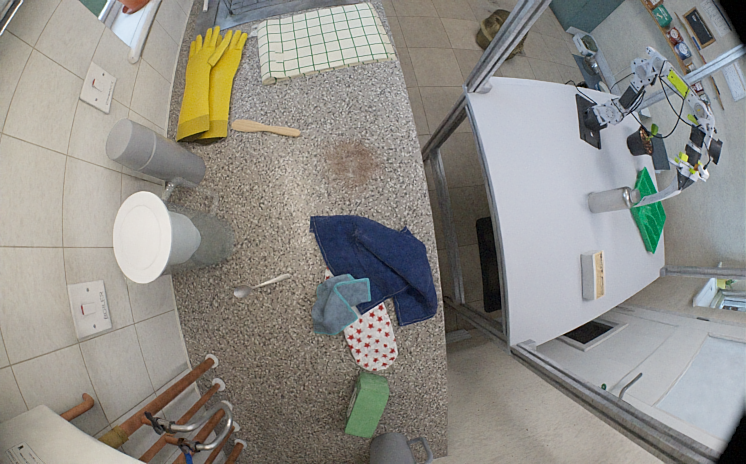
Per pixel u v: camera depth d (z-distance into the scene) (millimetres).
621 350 647
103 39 268
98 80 285
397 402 524
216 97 539
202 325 532
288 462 514
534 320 695
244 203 544
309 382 527
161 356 437
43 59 137
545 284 700
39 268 185
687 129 743
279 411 522
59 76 189
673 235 1082
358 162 548
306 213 543
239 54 550
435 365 529
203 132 521
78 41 203
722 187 474
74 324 232
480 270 1433
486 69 588
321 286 519
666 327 564
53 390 146
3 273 112
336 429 521
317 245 541
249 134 551
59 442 75
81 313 252
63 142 235
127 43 361
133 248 301
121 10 370
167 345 468
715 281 486
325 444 518
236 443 506
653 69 324
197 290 535
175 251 344
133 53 360
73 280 254
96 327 277
